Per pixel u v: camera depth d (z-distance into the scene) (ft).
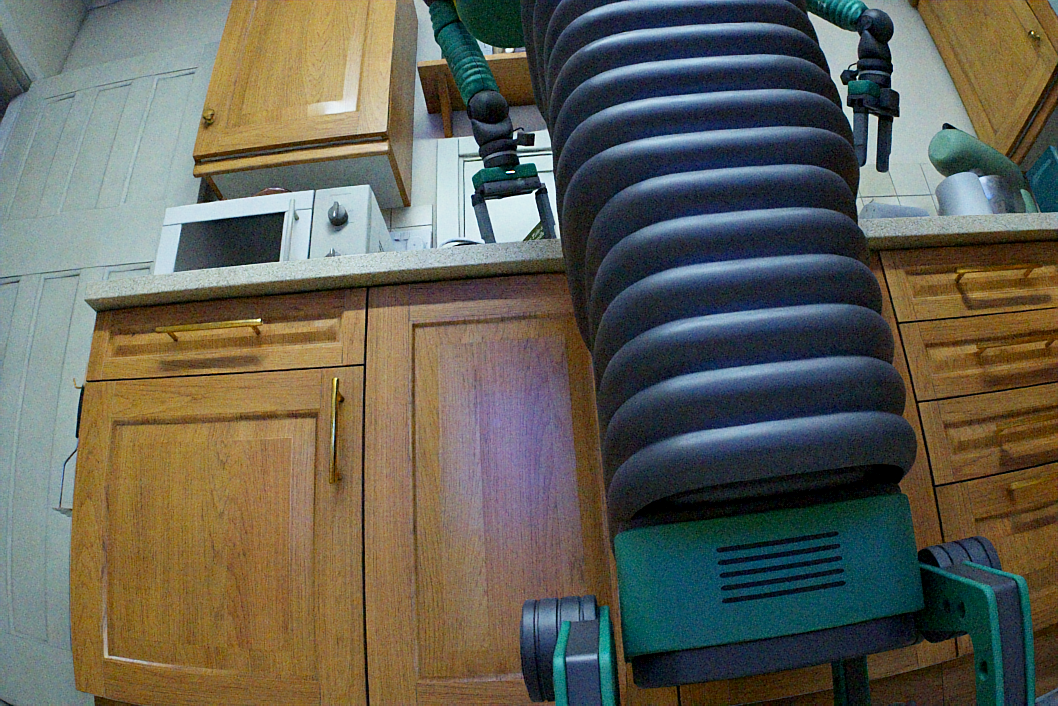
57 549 5.128
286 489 3.901
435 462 3.954
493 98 4.638
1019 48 5.975
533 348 4.206
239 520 3.830
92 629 3.536
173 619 3.589
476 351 4.209
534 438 3.989
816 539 1.914
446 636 3.564
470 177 7.044
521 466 3.928
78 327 5.976
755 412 1.807
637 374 1.954
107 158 6.818
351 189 5.301
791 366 1.822
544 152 7.119
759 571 1.894
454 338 4.255
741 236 1.982
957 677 3.495
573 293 2.855
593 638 1.780
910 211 4.720
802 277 1.916
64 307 6.106
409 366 4.182
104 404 4.124
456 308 4.320
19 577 5.024
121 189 6.598
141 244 6.330
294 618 3.612
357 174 6.420
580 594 3.638
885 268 4.344
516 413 4.051
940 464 3.824
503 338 4.241
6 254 6.310
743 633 1.831
